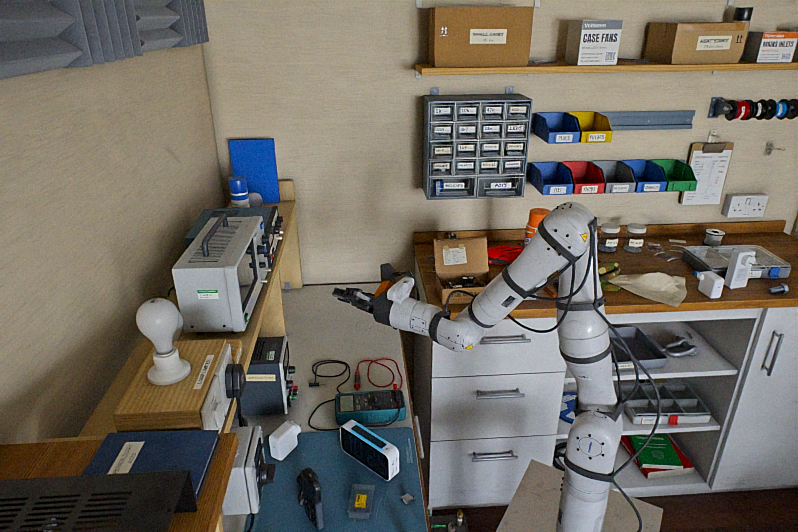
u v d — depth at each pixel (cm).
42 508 61.2
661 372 185.1
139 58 127.5
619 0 183.7
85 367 98.0
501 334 169.8
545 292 175.9
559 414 187.2
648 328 210.7
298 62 184.9
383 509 118.8
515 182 201.8
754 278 183.9
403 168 202.4
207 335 116.2
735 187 214.6
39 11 82.3
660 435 222.0
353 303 127.8
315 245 212.6
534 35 186.4
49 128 89.2
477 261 177.9
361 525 115.2
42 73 87.8
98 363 102.8
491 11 164.2
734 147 207.8
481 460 185.7
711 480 204.3
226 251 115.9
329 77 187.5
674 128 201.9
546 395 180.9
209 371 87.6
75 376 94.5
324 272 217.6
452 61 169.7
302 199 204.7
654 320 173.9
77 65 93.7
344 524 115.4
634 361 99.1
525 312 166.2
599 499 112.0
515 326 168.9
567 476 114.2
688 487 206.1
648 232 218.3
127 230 117.6
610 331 203.3
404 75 188.9
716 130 204.1
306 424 143.8
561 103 196.5
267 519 116.7
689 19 187.7
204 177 177.5
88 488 57.9
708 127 203.9
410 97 192.1
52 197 89.4
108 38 102.2
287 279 212.7
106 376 105.8
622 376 183.8
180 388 83.7
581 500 112.6
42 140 87.1
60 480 59.0
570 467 111.3
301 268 216.2
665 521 203.4
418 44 185.1
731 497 213.2
